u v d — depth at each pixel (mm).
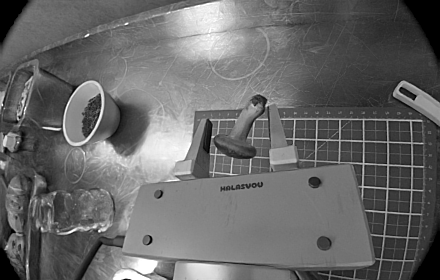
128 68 396
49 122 425
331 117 234
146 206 136
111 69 419
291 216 99
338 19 245
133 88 379
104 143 387
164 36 356
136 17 322
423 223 177
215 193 122
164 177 317
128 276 255
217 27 311
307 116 245
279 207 103
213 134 293
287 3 239
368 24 232
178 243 113
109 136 375
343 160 222
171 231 119
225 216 112
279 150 123
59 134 463
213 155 287
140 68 381
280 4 243
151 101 355
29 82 451
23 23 391
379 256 190
